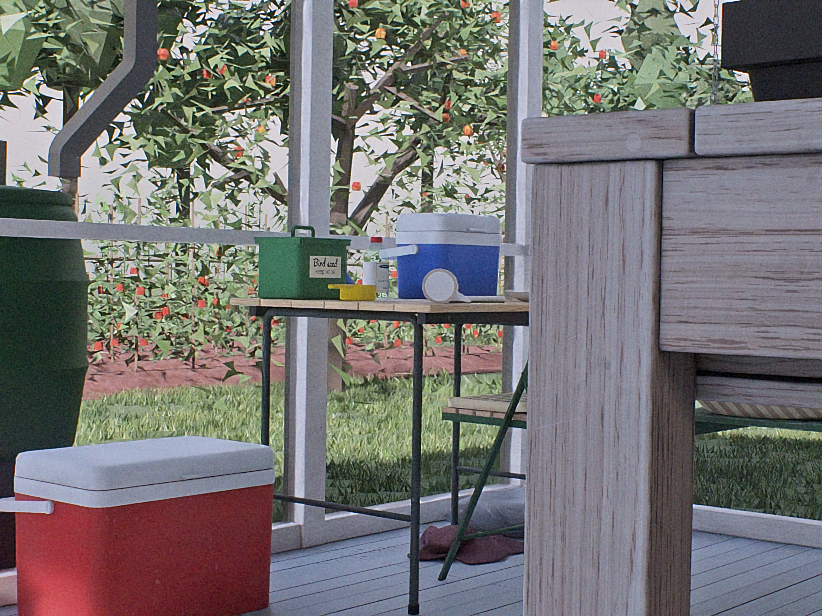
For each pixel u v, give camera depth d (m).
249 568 3.173
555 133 0.656
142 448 3.142
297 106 3.939
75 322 3.553
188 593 3.034
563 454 0.660
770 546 4.087
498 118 11.459
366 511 3.281
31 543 2.981
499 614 3.209
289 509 3.972
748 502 5.827
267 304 3.423
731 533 4.250
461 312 3.240
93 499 2.843
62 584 2.913
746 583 3.579
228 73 8.957
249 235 3.753
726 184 0.610
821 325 0.582
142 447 3.160
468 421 3.508
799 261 0.588
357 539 4.092
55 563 2.927
